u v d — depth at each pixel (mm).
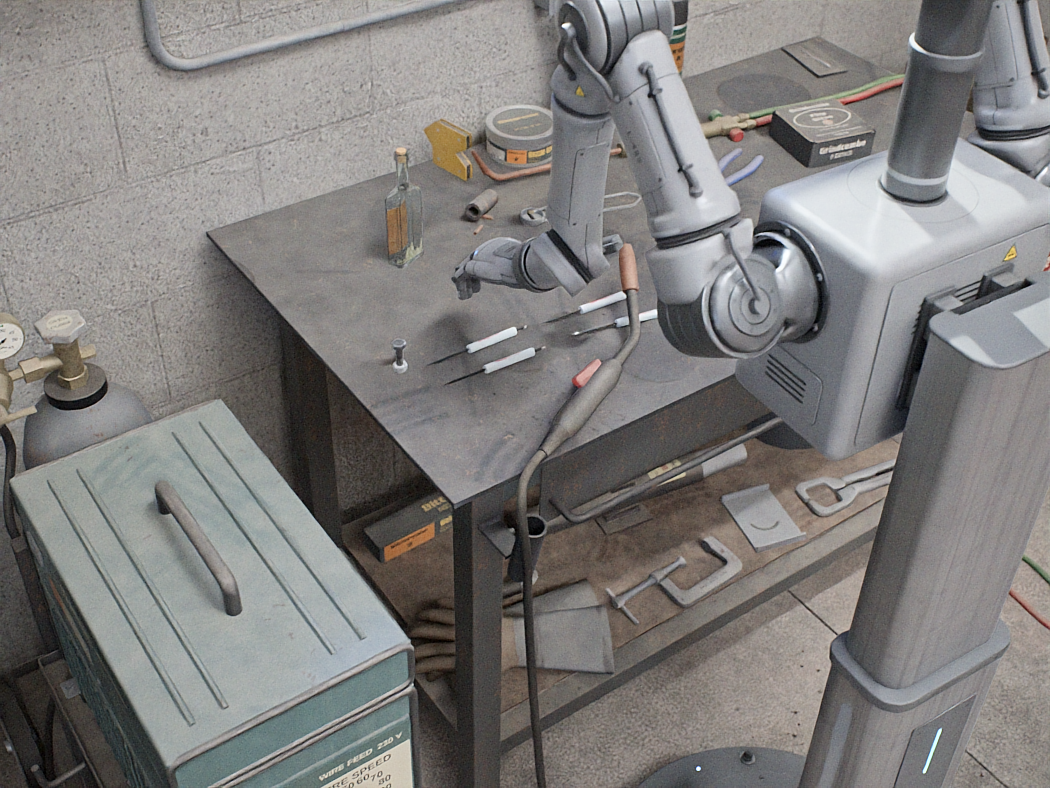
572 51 1206
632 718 2312
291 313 1796
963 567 1320
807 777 1595
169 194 1915
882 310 1187
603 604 2237
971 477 1218
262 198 2015
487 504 1667
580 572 2294
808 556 2339
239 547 1436
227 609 1354
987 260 1233
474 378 1691
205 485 1511
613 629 2194
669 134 1170
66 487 1505
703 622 2216
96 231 1877
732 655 2425
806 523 2396
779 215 1245
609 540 2355
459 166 2076
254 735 1270
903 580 1327
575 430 1590
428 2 1975
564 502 1767
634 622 2202
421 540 2336
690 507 2424
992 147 1355
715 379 1698
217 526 1460
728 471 2502
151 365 2062
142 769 1391
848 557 2624
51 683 1710
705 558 2324
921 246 1183
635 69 1173
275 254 1909
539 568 2299
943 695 1450
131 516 1470
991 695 2363
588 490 1785
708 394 1830
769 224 1259
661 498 2442
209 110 1878
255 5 1832
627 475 1821
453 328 1775
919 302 1211
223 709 1268
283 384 2250
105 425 1693
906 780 1535
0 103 1695
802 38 2552
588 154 1332
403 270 1882
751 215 2014
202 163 1921
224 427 1591
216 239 1938
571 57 1217
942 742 1528
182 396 2135
